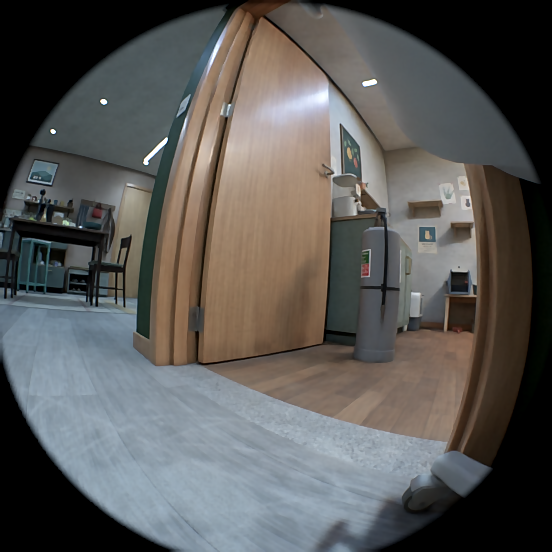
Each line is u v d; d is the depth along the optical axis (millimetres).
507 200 201
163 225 772
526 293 184
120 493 180
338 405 573
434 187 2691
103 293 3494
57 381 412
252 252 1005
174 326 785
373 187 2651
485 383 209
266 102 1025
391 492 230
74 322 1139
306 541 158
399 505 198
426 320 2711
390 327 1040
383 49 70
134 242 4256
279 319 1145
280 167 1121
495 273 218
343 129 2045
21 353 461
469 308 2350
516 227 194
